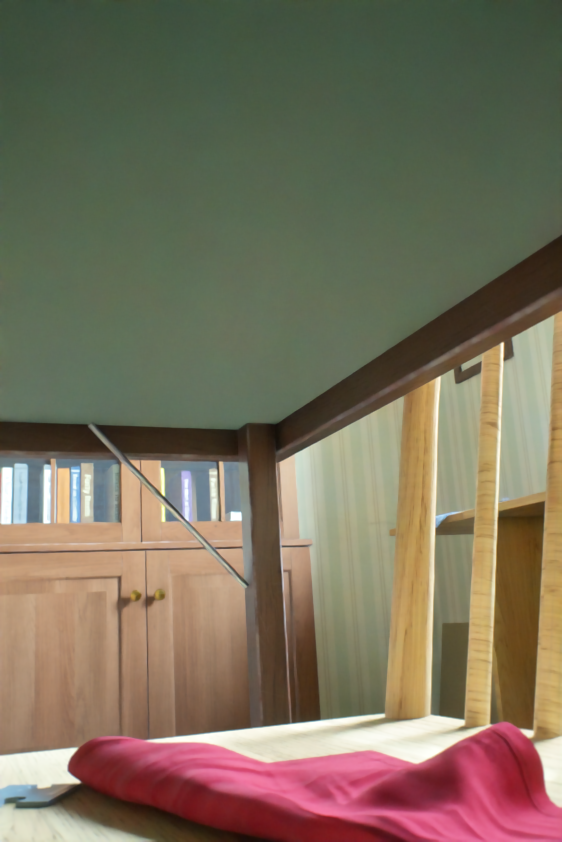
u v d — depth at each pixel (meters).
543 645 0.434
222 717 2.338
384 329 0.522
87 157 0.310
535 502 1.807
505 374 2.772
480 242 0.404
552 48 0.263
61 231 0.367
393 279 0.443
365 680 2.917
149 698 2.272
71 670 2.214
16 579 2.220
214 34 0.248
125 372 0.579
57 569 2.266
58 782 0.375
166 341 0.520
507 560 2.032
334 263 0.418
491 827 0.241
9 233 0.366
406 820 0.227
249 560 0.725
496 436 0.539
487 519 0.517
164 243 0.385
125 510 2.437
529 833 0.239
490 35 0.256
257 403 0.686
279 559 0.727
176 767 0.306
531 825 0.247
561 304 0.416
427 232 0.390
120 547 2.343
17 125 0.287
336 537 3.017
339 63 0.265
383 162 0.326
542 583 0.451
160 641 2.324
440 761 0.271
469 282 0.454
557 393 0.487
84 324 0.482
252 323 0.497
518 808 0.262
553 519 0.458
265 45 0.254
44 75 0.262
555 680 0.425
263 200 0.350
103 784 0.326
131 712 2.244
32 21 0.238
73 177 0.323
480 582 0.501
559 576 0.445
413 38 0.255
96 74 0.263
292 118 0.293
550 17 0.249
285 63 0.263
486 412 0.546
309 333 0.521
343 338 0.535
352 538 3.042
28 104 0.276
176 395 0.647
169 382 0.610
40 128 0.290
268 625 0.707
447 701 2.937
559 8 0.245
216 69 0.264
